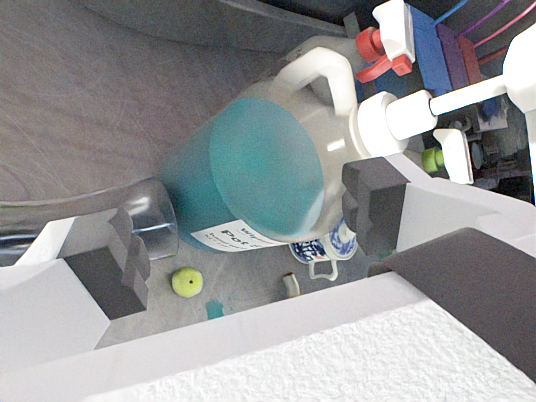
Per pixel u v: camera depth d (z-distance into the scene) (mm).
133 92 354
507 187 2970
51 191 298
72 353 55
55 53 314
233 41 433
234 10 366
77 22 328
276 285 508
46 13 317
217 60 437
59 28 319
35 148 294
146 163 367
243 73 471
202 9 350
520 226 53
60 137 306
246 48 468
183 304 399
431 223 67
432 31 516
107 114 334
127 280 62
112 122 337
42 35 312
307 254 510
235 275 455
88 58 328
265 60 502
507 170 3863
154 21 352
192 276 378
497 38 822
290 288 504
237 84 463
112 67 340
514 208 56
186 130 405
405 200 69
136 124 357
